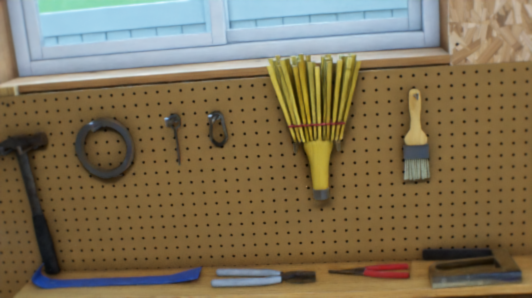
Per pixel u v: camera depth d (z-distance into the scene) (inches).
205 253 57.89
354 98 52.74
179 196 56.63
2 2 58.84
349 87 51.10
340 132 51.76
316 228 56.18
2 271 60.57
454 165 53.44
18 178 57.72
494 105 51.75
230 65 55.70
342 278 53.77
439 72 51.48
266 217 56.36
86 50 60.45
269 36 59.52
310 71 50.42
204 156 55.39
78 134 54.94
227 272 55.70
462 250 54.63
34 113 55.86
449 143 52.97
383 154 53.79
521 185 53.32
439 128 52.72
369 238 55.95
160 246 58.14
